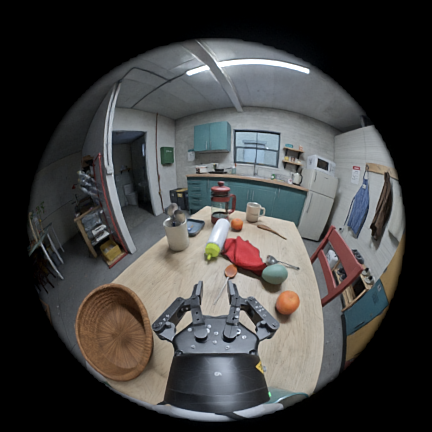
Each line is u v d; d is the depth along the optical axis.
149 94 0.651
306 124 1.046
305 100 0.516
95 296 0.135
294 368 0.062
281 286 0.266
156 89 0.589
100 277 0.870
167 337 0.070
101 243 1.461
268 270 0.269
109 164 0.726
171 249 0.401
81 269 0.832
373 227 0.338
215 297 0.252
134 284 0.256
